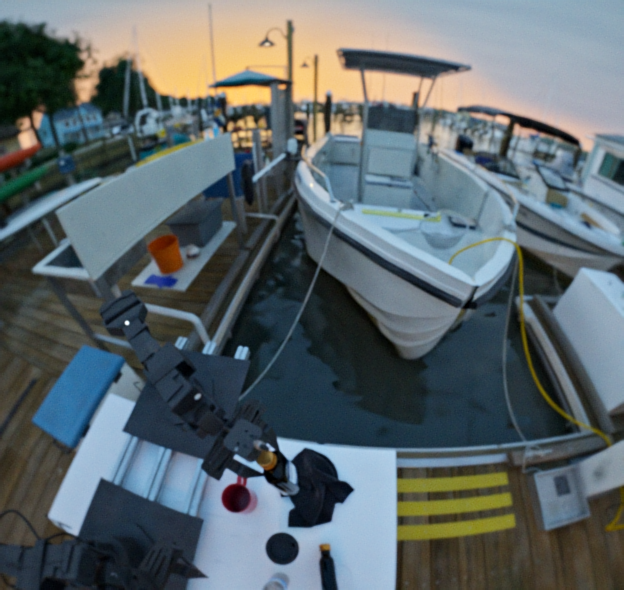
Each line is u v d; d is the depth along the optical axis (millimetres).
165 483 575
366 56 2359
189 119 5932
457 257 1896
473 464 1086
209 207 2143
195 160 1515
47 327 1680
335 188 4277
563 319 1756
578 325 1569
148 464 609
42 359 1421
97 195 821
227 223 2459
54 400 876
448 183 3566
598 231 2150
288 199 3833
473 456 1134
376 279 1378
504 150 6621
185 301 2050
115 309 461
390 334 1824
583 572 495
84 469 541
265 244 2833
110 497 473
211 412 328
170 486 571
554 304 2048
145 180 1099
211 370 855
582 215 3249
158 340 1705
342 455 691
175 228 1969
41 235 3260
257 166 2779
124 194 977
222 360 891
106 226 904
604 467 743
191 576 220
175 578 354
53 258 988
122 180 945
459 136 6459
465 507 926
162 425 678
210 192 2641
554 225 2425
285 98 3530
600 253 2104
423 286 1064
